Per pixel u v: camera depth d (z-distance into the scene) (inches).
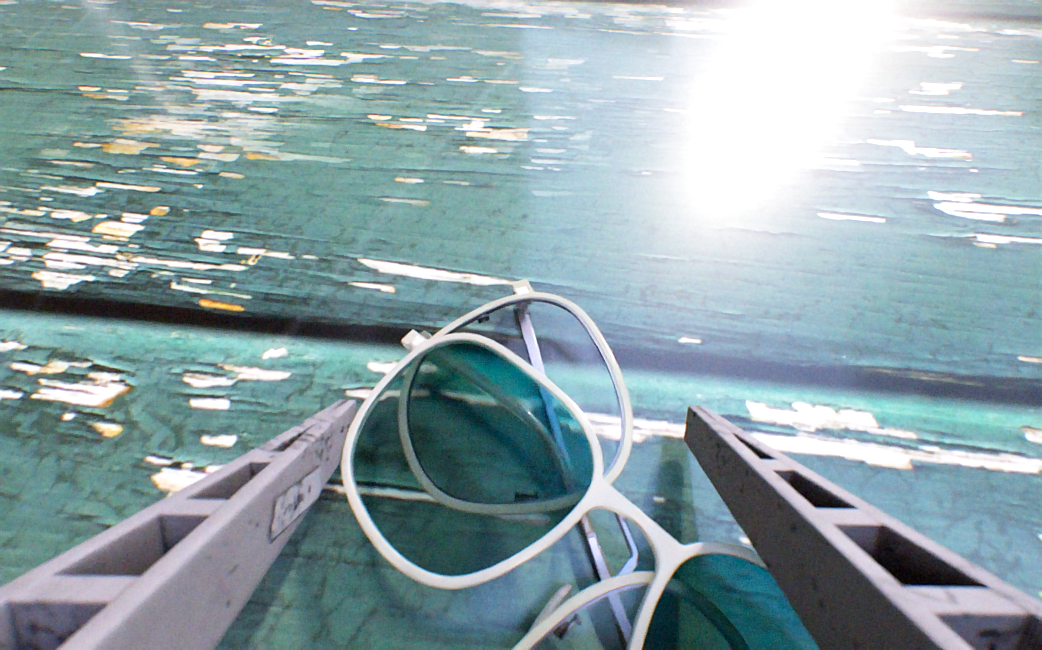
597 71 7.63
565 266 5.54
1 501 4.17
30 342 5.02
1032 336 5.04
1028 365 4.86
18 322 5.15
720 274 5.48
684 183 6.27
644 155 6.57
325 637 3.64
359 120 6.98
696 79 7.51
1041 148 6.63
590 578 3.85
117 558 2.20
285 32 8.27
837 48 7.98
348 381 4.77
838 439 4.45
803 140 6.73
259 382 4.77
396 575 3.87
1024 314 5.18
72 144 6.71
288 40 8.14
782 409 4.61
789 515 2.60
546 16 8.55
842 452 4.39
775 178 6.32
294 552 3.96
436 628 3.67
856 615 2.08
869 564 2.10
